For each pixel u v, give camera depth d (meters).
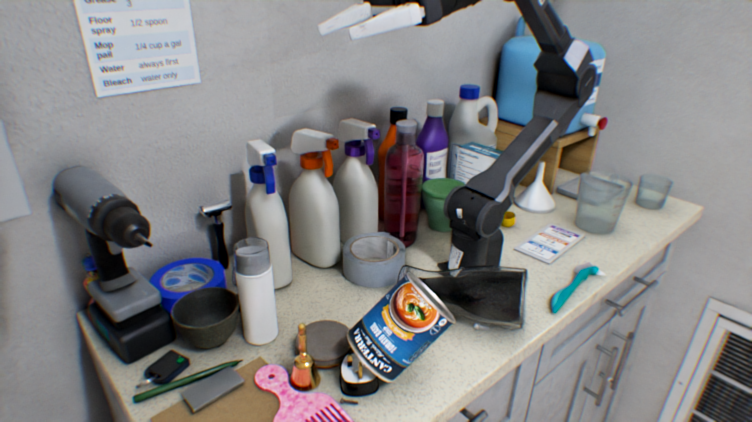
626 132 1.269
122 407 0.641
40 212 0.686
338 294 0.821
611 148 1.311
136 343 0.664
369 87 0.996
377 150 1.077
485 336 0.734
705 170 1.157
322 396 0.620
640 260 0.948
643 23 1.163
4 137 0.417
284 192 0.953
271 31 0.814
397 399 0.627
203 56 0.756
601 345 1.100
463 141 1.101
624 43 1.208
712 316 1.239
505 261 0.918
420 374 0.665
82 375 0.816
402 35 1.003
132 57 0.689
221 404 0.611
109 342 0.690
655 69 1.173
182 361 0.664
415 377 0.660
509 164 0.825
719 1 1.040
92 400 0.845
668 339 1.349
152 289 0.682
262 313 0.685
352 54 0.939
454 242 0.839
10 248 0.677
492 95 1.278
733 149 1.101
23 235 0.682
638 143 1.255
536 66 0.842
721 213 1.158
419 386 0.646
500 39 1.216
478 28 1.147
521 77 1.164
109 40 0.663
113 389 0.663
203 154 0.815
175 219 0.824
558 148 1.124
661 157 1.223
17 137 0.636
